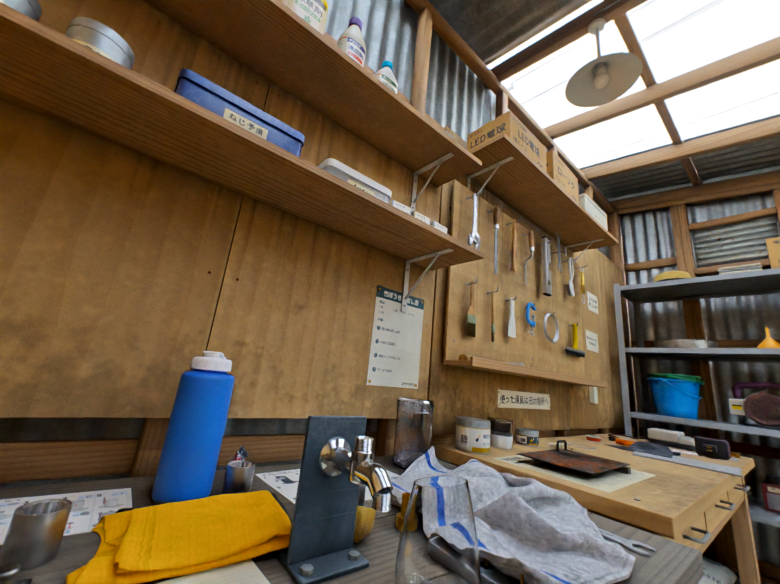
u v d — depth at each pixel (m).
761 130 1.815
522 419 1.444
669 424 2.308
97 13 0.658
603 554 0.437
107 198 0.628
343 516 0.423
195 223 0.719
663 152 2.148
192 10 0.718
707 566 1.784
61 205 0.585
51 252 0.569
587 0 1.454
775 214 2.135
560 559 0.428
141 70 0.693
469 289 1.275
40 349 0.545
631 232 2.788
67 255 0.581
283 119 0.892
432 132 0.997
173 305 0.673
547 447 1.273
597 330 2.161
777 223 2.118
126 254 0.635
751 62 1.441
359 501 0.531
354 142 1.043
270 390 0.773
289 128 0.682
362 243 1.008
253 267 0.787
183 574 0.342
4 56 0.468
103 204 0.623
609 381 2.174
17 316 0.534
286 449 0.837
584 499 0.739
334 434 0.431
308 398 0.830
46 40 0.436
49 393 0.545
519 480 0.703
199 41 0.778
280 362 0.797
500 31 1.648
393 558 0.422
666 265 2.525
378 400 0.967
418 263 1.130
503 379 1.392
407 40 1.431
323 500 0.409
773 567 1.828
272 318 0.799
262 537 0.386
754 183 2.229
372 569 0.393
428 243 0.955
